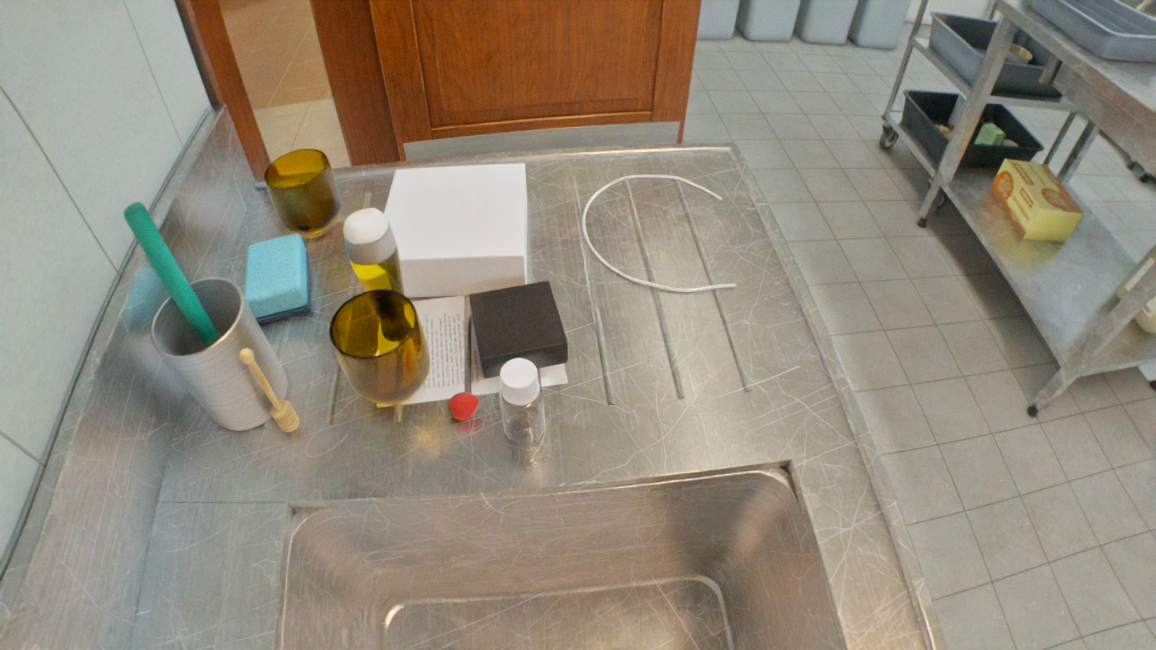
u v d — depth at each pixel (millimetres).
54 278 391
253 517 476
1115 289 1555
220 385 472
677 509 572
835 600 436
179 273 425
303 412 546
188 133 620
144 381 484
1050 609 1167
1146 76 1137
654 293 640
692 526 612
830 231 2015
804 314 624
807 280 1864
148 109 531
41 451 359
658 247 688
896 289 1844
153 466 481
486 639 689
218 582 436
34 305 366
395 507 509
